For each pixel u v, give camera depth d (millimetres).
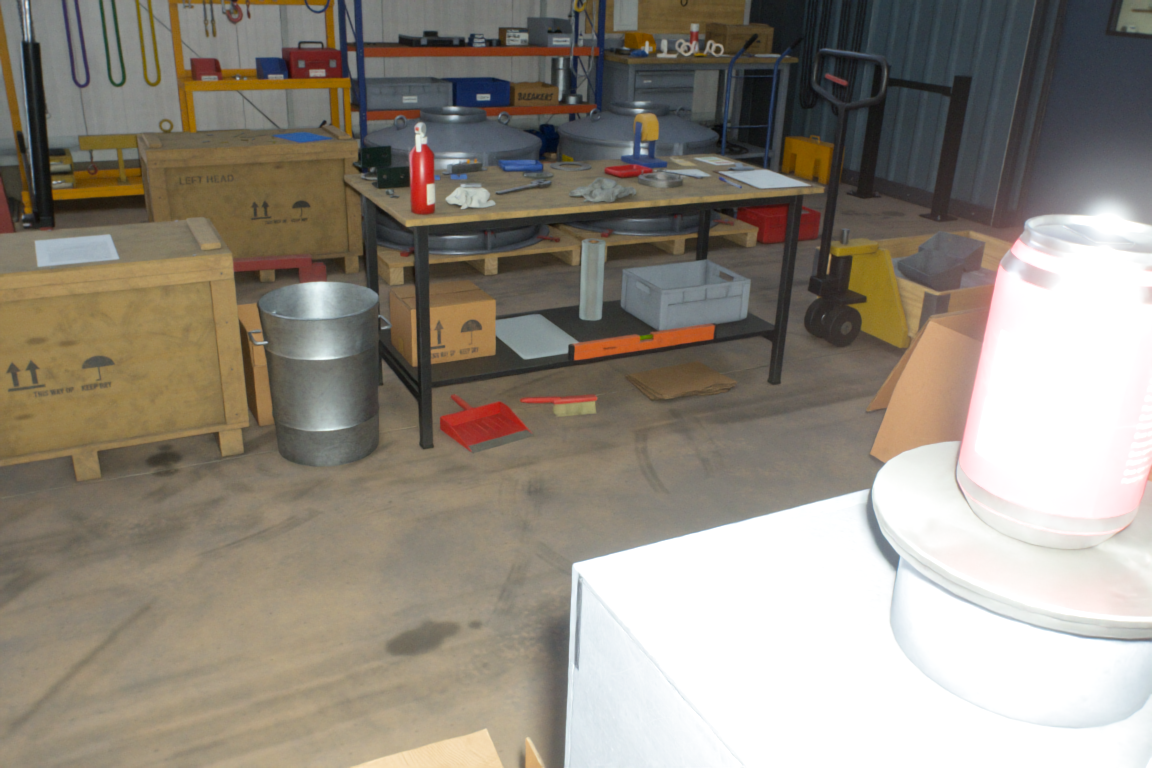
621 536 2779
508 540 2739
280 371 2990
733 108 8165
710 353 4134
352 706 2108
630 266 5298
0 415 2803
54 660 2207
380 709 2103
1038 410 346
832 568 463
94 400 2907
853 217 6571
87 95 6283
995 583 345
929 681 390
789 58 7458
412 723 2067
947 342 2265
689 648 404
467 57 7315
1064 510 353
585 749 478
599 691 453
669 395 3647
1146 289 322
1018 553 364
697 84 8288
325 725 2052
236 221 4672
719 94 8143
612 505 2937
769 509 2948
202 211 4585
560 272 5149
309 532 2740
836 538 487
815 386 3843
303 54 6215
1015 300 347
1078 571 354
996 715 373
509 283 4940
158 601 2423
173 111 6546
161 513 2804
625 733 434
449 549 2686
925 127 6865
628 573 453
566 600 2489
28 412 2835
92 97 6301
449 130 5003
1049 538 362
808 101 7697
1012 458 358
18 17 5963
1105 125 5827
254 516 2808
